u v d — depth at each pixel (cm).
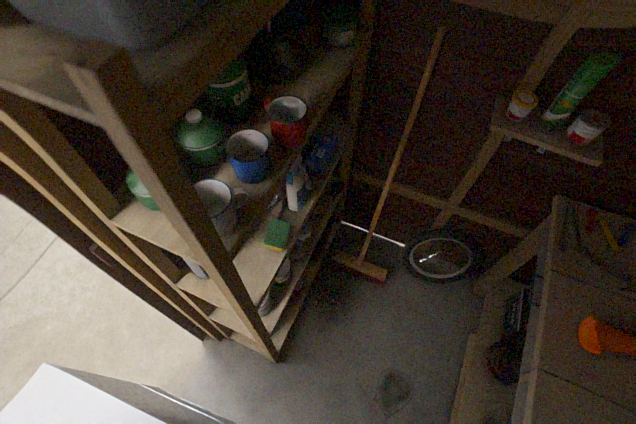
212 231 54.7
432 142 132.1
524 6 81.6
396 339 176.8
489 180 135.0
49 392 87.6
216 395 163.8
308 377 167.9
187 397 163.2
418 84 115.1
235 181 72.7
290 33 83.3
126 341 176.7
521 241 146.2
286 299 136.8
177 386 166.0
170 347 175.6
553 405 86.1
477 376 149.3
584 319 97.3
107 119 31.5
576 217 115.2
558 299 100.5
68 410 85.4
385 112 130.2
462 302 186.5
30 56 37.0
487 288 171.4
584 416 85.2
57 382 88.8
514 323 149.9
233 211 63.8
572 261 106.8
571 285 102.7
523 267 169.9
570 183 118.6
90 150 67.7
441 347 174.6
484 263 182.0
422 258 199.9
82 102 33.0
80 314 183.7
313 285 191.6
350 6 94.8
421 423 157.0
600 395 87.8
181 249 64.5
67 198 63.1
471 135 122.1
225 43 41.1
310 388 165.4
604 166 107.7
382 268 185.5
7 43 37.9
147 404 100.6
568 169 114.6
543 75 91.9
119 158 75.7
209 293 99.2
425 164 142.9
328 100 89.2
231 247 64.7
